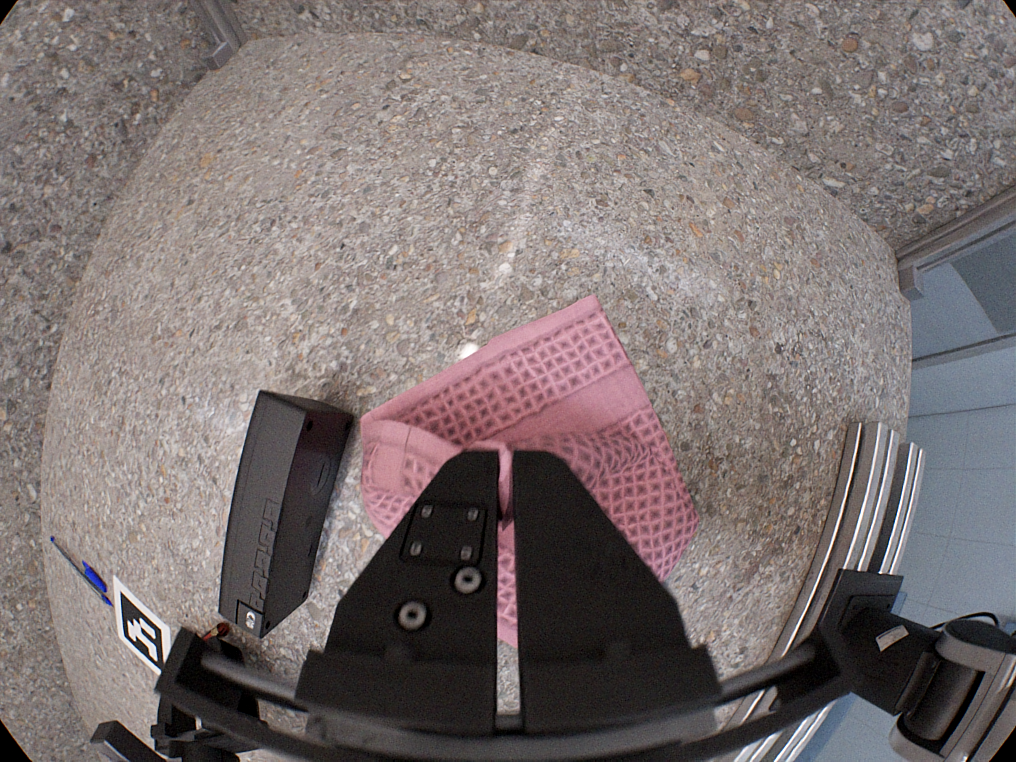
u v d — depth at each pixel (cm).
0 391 13.2
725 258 26.2
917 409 90.8
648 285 25.5
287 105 27.1
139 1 11.2
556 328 24.1
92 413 21.9
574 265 25.5
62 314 21.9
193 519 21.6
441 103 27.3
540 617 6.8
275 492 16.0
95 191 21.3
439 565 8.0
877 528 19.6
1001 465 44.9
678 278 25.7
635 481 20.9
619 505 20.6
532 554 8.3
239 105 27.1
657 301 25.4
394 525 21.9
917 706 6.5
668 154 27.5
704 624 22.2
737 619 22.3
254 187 25.6
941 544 62.3
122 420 22.2
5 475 13.4
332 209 25.5
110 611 18.7
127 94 18.7
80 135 15.4
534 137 27.0
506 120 27.2
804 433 24.6
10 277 12.6
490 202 25.9
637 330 25.0
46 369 20.6
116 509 20.9
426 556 8.2
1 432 13.3
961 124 9.8
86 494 20.6
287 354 23.8
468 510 9.6
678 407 24.4
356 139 26.5
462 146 26.6
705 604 22.4
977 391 56.2
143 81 19.7
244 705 15.0
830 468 24.2
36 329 18.1
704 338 25.2
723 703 5.4
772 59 18.8
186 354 23.4
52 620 16.0
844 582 18.4
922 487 81.9
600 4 21.0
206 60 26.3
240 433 22.8
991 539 39.7
